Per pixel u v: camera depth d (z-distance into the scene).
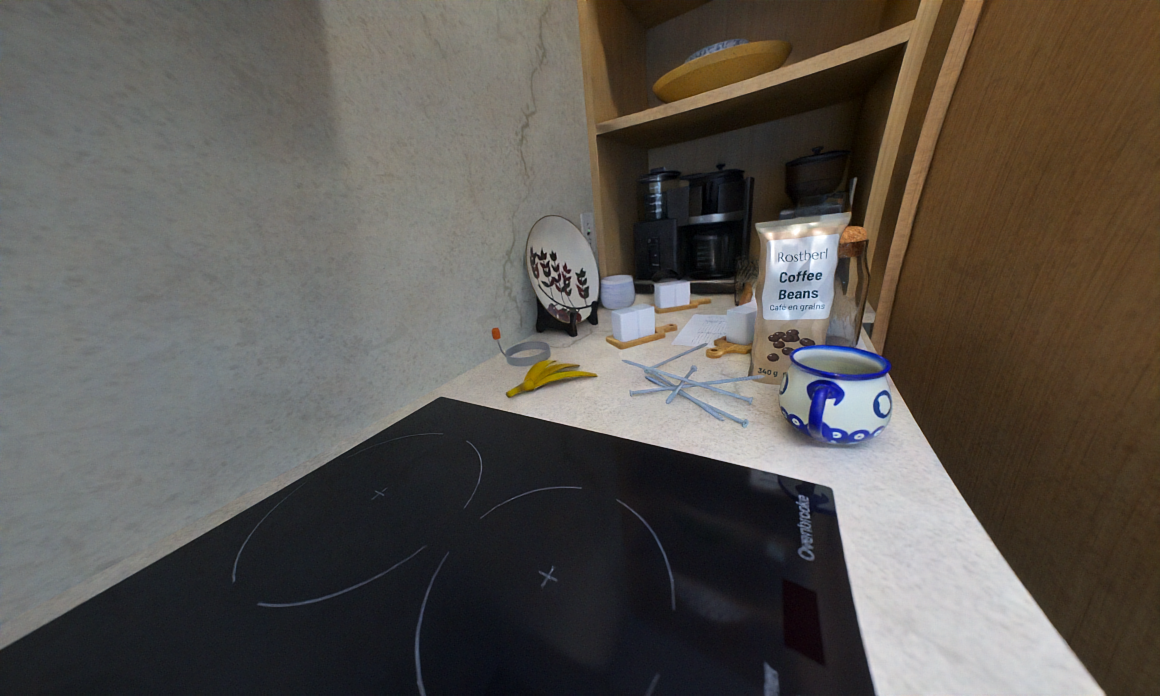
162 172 0.347
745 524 0.287
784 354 0.475
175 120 0.353
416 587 0.270
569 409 0.495
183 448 0.368
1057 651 0.217
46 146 0.308
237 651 0.252
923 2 0.659
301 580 0.291
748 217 0.943
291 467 0.442
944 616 0.228
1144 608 0.347
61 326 0.314
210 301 0.373
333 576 0.289
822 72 0.747
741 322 0.605
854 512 0.294
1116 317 0.353
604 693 0.201
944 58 0.581
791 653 0.210
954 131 0.577
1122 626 0.362
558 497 0.336
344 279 0.474
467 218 0.646
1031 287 0.426
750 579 0.247
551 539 0.293
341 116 0.462
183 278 0.358
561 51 0.862
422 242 0.570
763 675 0.202
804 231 0.434
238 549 0.331
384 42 0.504
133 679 0.252
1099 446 0.363
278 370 0.422
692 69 0.856
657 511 0.308
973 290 0.504
